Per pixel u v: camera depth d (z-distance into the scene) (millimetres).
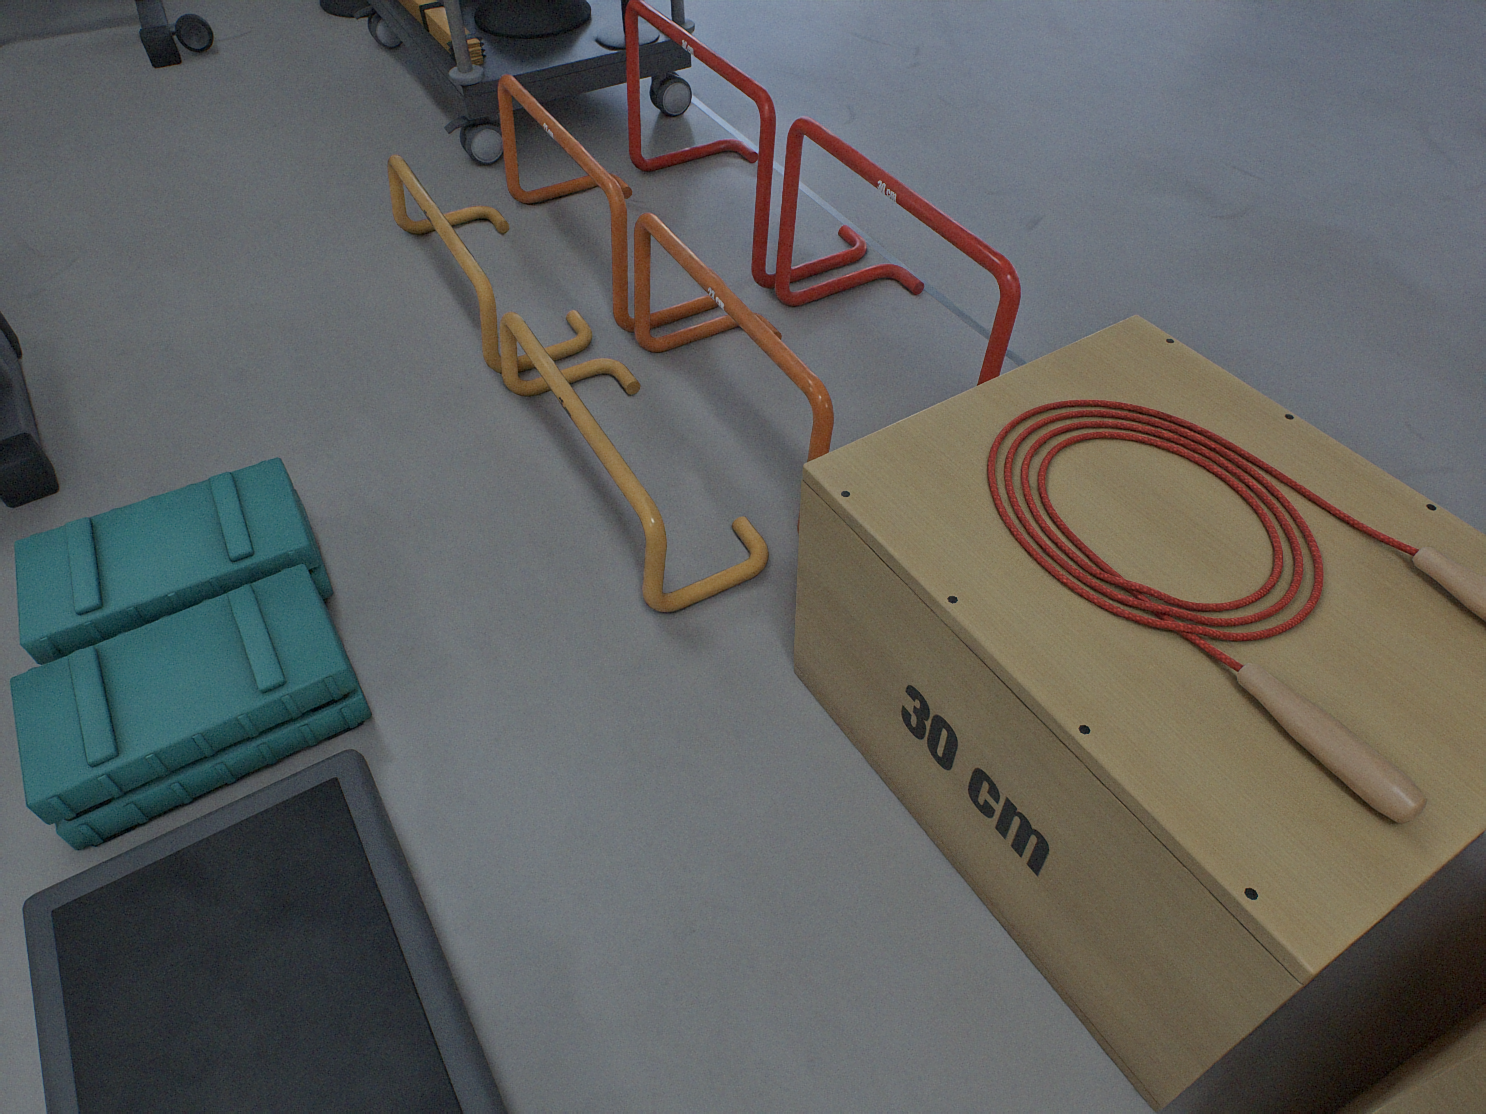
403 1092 701
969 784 815
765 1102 783
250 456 1305
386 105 2018
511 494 1250
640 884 905
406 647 1090
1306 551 765
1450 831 608
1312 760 643
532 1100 787
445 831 943
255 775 986
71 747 894
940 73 2085
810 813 950
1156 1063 740
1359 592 736
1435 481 1243
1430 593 735
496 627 1107
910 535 782
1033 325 1477
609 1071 800
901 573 769
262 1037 727
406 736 1014
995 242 1635
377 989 748
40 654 992
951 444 853
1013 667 695
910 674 826
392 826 865
